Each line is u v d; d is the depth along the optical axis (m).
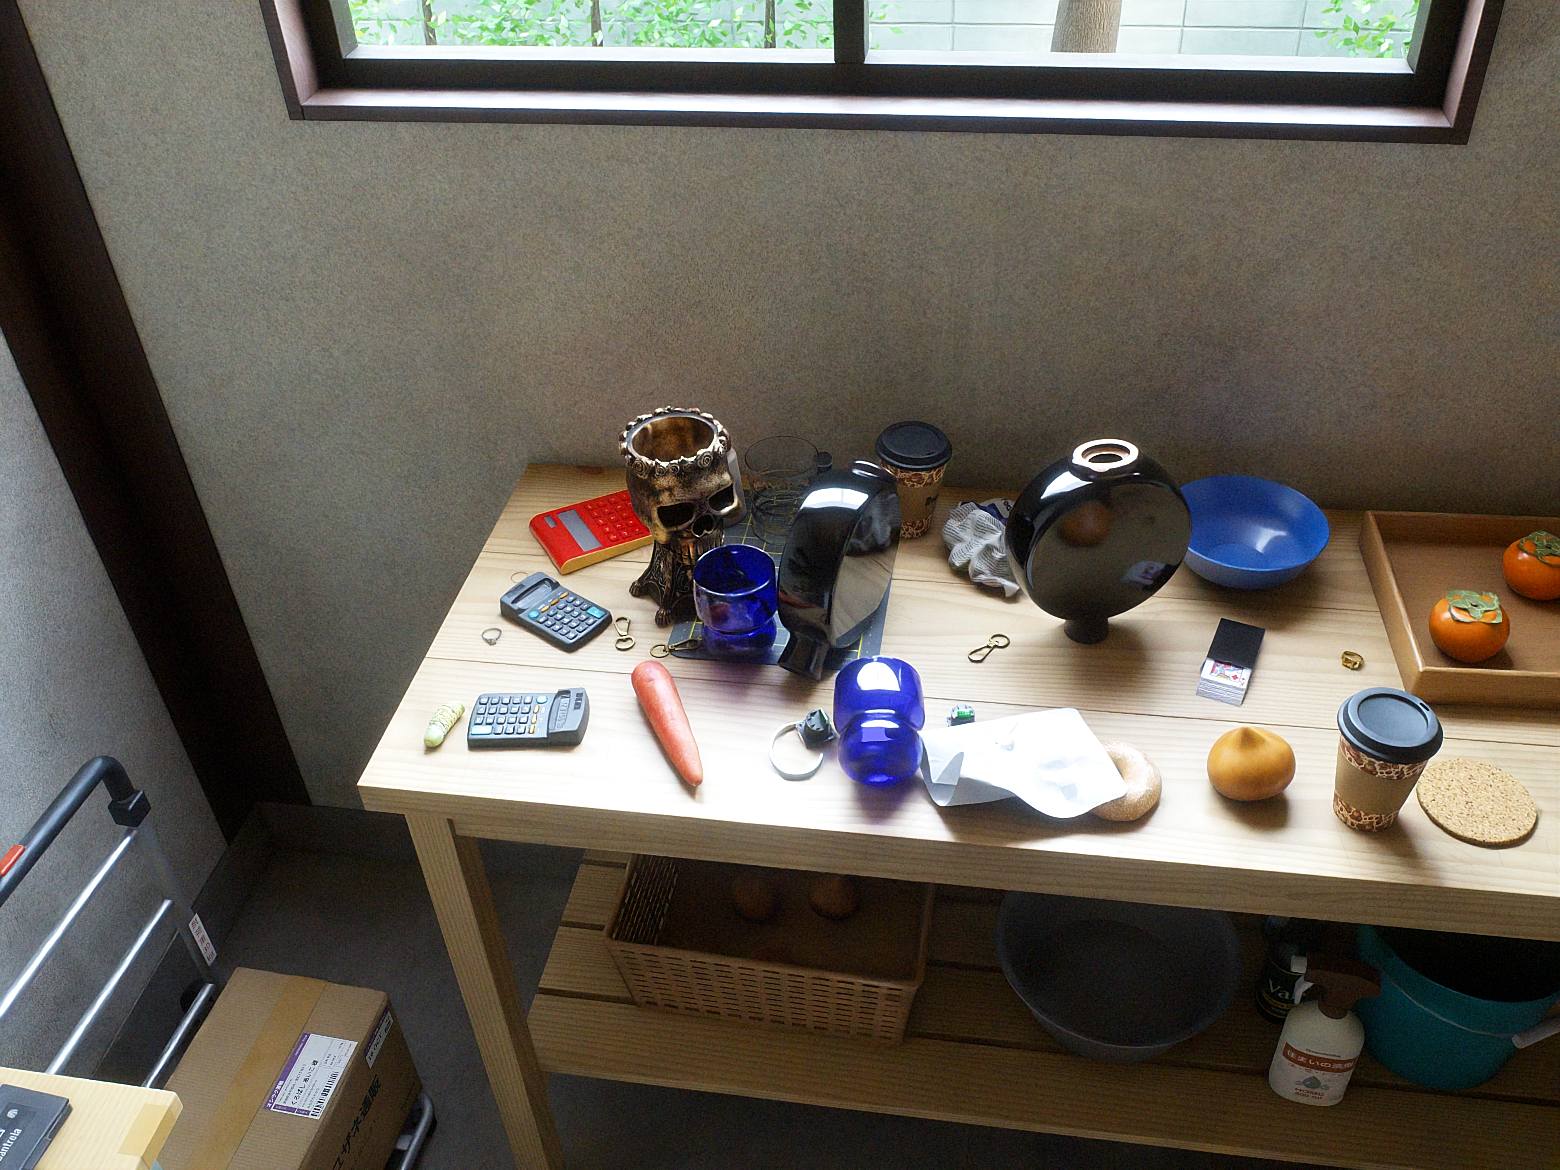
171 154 1.544
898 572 1.528
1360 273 1.416
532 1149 1.762
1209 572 1.439
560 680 1.413
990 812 1.253
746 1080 1.694
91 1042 1.863
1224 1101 1.646
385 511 1.823
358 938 2.174
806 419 1.632
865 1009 1.672
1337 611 1.448
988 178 1.416
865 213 1.460
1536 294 1.400
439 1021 2.051
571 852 2.203
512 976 1.595
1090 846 1.217
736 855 1.345
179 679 2.008
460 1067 1.990
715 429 1.407
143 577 1.907
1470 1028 1.506
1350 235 1.393
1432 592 1.453
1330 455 1.552
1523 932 1.242
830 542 1.312
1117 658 1.405
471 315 1.614
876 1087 1.680
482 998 1.560
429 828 1.382
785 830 1.253
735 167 1.451
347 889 2.252
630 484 1.411
